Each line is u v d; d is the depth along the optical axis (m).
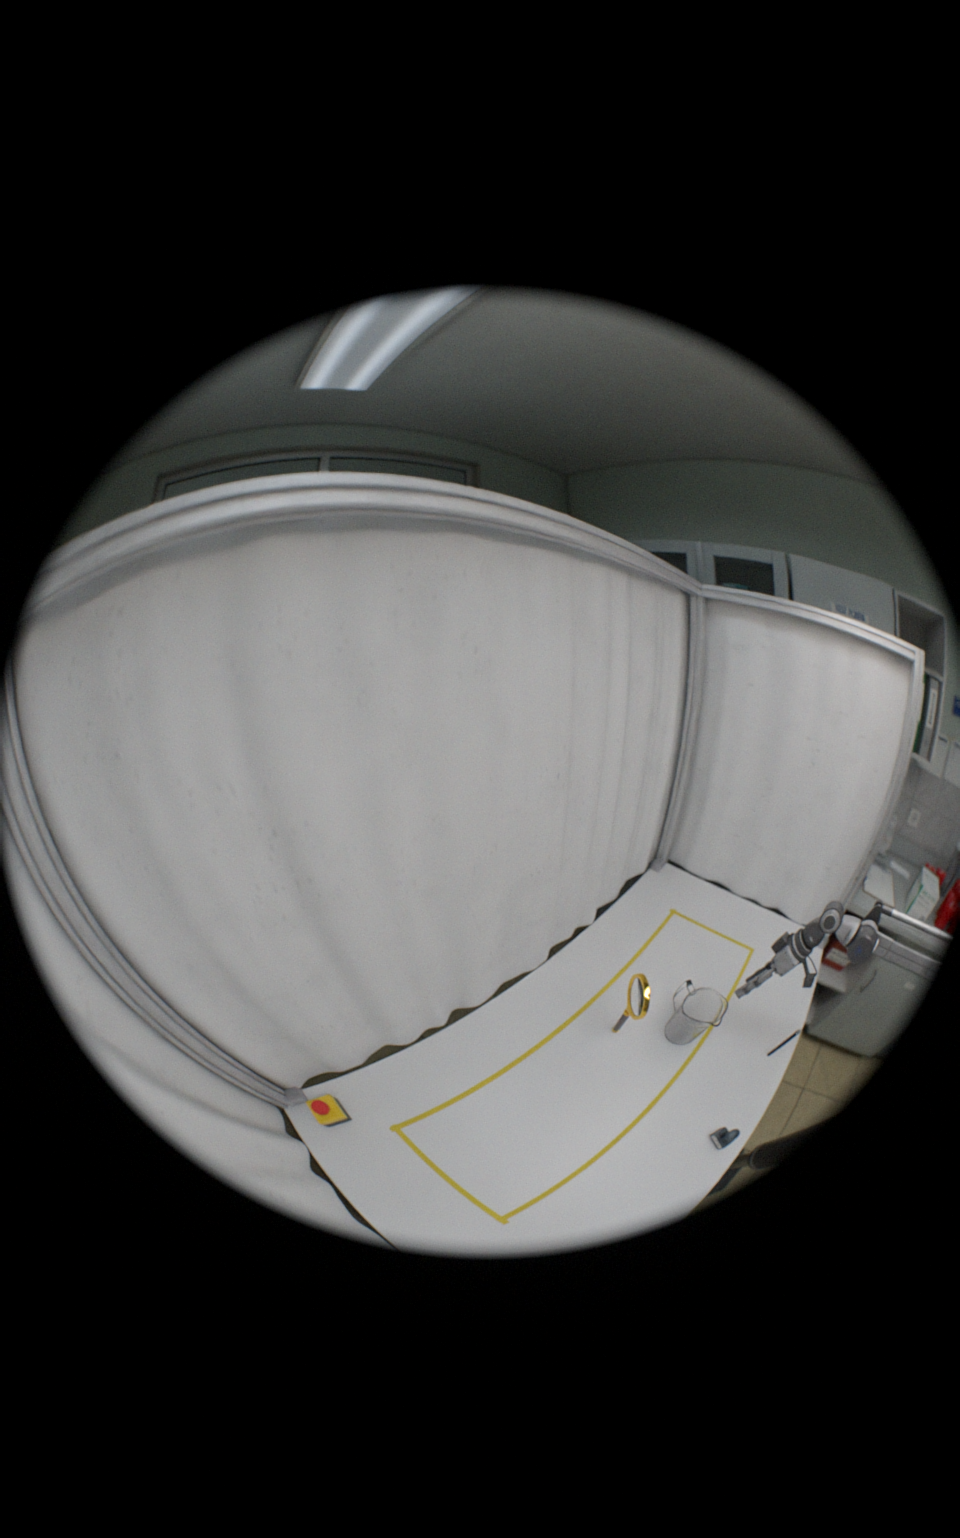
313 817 0.370
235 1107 0.228
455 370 0.521
